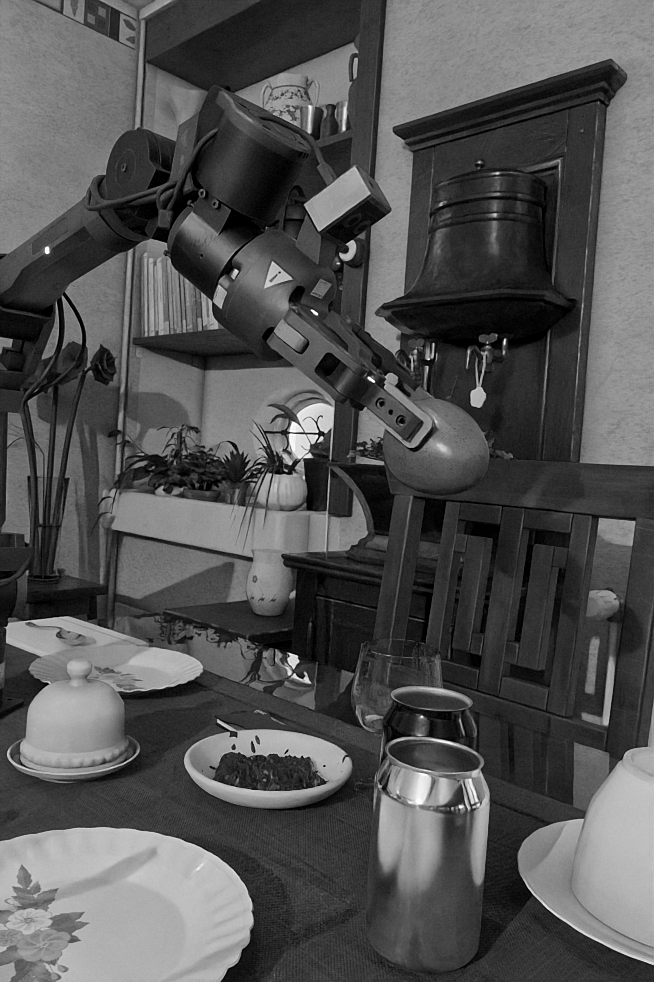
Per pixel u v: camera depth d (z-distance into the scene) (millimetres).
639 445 1503
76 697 659
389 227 1940
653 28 1502
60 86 2507
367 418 1976
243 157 490
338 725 839
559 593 1498
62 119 2520
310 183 2396
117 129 2660
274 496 2164
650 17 1506
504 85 1724
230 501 2289
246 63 2646
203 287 531
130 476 2542
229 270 521
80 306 2609
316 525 2093
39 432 2539
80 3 2535
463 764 479
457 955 431
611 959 463
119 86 2654
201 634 1256
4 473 806
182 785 665
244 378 2797
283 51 2552
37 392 812
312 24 2382
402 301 1648
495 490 1124
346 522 2018
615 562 1531
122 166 560
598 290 1566
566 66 1624
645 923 461
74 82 2540
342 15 2324
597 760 810
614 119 1551
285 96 2341
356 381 452
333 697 967
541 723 1017
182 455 2627
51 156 2502
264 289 494
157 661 1004
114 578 2748
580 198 1555
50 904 471
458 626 1131
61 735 646
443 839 425
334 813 630
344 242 526
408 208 1900
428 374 1813
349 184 485
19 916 457
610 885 478
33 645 1058
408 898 429
